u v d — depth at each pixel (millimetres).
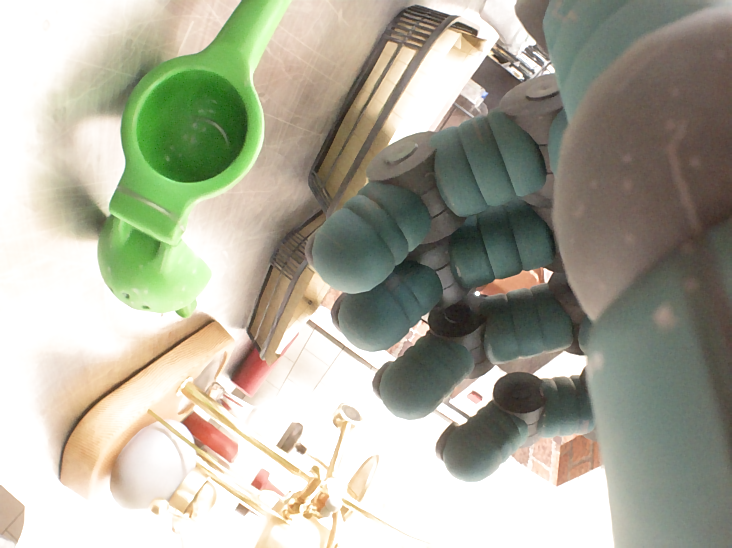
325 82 300
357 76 348
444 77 464
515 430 81
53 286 155
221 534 831
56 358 184
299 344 942
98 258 156
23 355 155
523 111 57
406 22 315
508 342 84
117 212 136
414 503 1177
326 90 312
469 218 78
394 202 62
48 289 153
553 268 82
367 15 276
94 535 404
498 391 87
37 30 82
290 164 352
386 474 1162
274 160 316
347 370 940
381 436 1052
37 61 89
